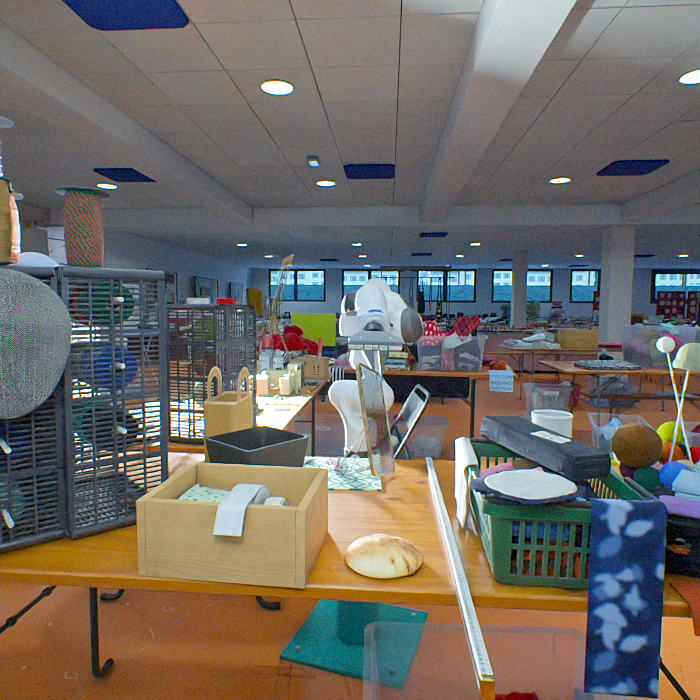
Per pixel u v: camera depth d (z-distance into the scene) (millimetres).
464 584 880
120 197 7857
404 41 3220
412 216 8305
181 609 2166
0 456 1018
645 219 8025
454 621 2095
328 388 6919
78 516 1199
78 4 2800
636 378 9621
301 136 5013
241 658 1865
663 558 865
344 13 2919
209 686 1726
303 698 1676
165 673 1786
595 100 4106
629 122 4582
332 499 1338
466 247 13913
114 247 10900
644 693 883
